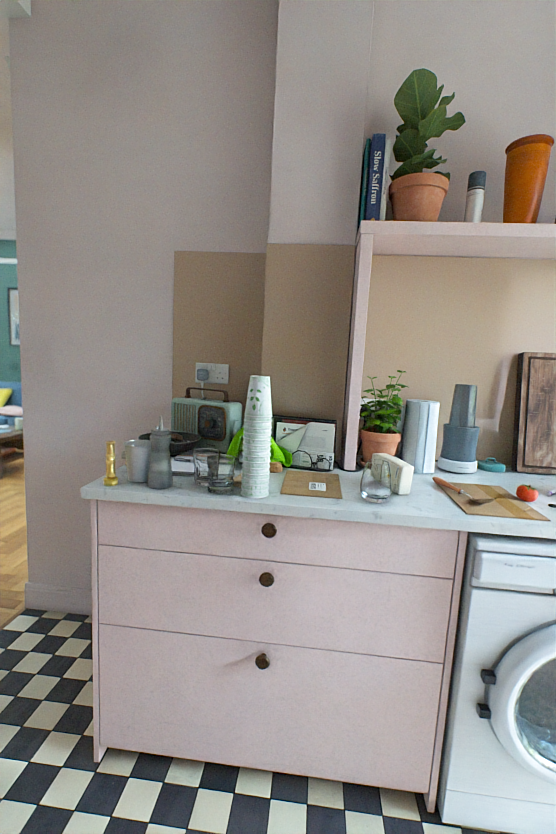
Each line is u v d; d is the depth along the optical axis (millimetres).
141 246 1728
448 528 1039
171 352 1775
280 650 1155
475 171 1390
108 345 1800
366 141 1431
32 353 1841
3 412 4987
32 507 1942
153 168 1682
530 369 1537
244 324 1723
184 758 1293
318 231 1516
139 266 1740
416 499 1173
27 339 1835
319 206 1504
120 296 1766
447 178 1419
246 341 1731
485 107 1491
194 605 1164
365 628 1121
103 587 1186
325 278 1531
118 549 1165
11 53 1679
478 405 1626
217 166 1655
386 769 1171
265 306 1566
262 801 1181
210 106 1628
